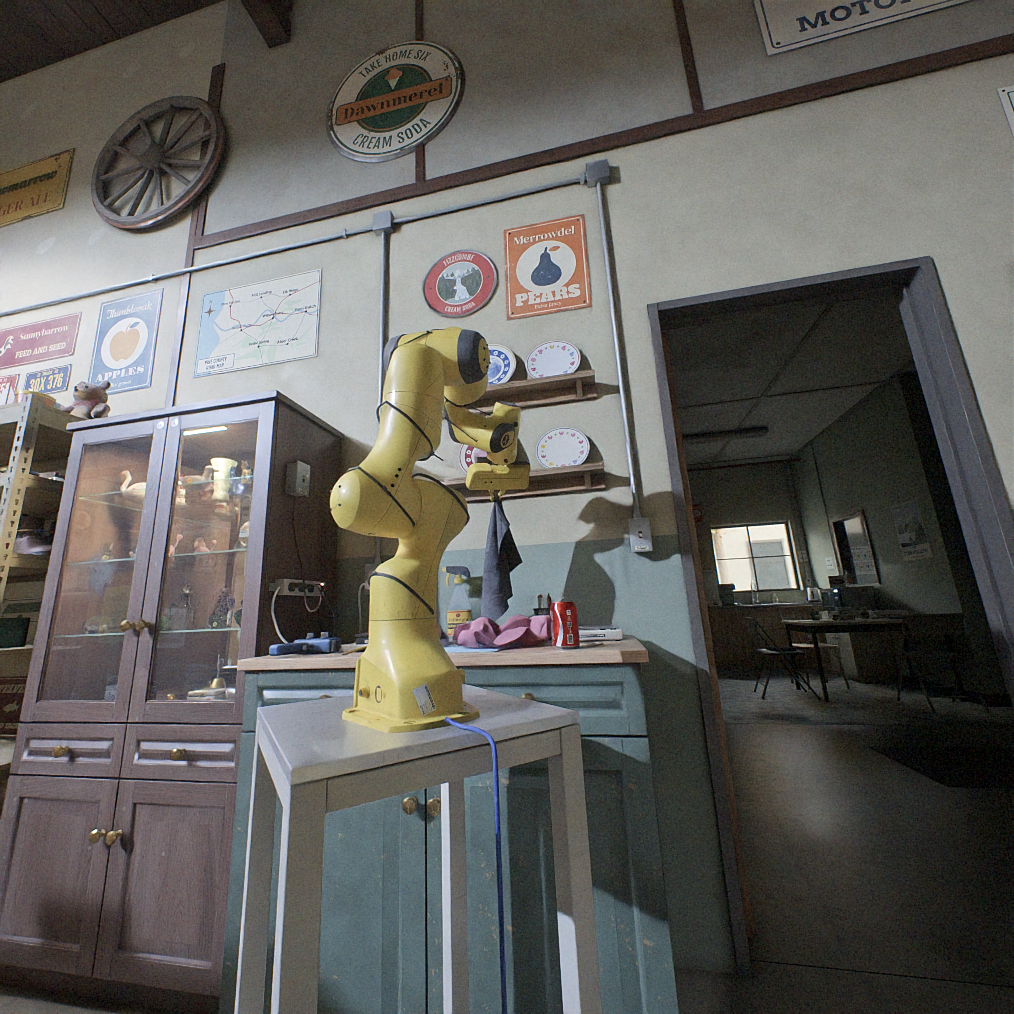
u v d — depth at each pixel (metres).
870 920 1.429
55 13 2.818
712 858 1.315
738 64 1.885
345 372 1.978
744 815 2.161
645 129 1.896
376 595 0.734
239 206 2.356
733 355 4.230
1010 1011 1.101
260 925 0.714
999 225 1.523
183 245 2.385
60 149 2.825
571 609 1.080
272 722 0.680
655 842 0.914
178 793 1.288
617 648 1.037
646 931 0.885
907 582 4.865
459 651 1.119
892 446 4.899
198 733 1.315
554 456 1.657
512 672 1.046
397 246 2.069
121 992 1.251
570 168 1.955
